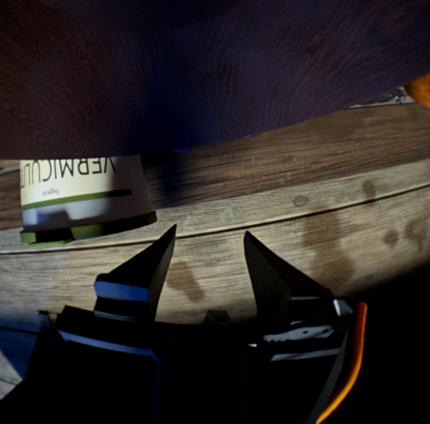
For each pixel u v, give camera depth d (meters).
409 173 0.299
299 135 0.289
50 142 0.105
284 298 0.117
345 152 0.281
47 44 0.082
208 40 0.106
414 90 0.118
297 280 0.120
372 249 0.301
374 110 0.279
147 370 0.324
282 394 0.277
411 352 0.244
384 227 0.300
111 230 0.158
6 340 0.352
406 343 0.270
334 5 0.070
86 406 0.289
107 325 0.113
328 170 0.283
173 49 0.110
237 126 0.130
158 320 0.327
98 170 0.164
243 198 0.324
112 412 0.279
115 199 0.169
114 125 0.122
